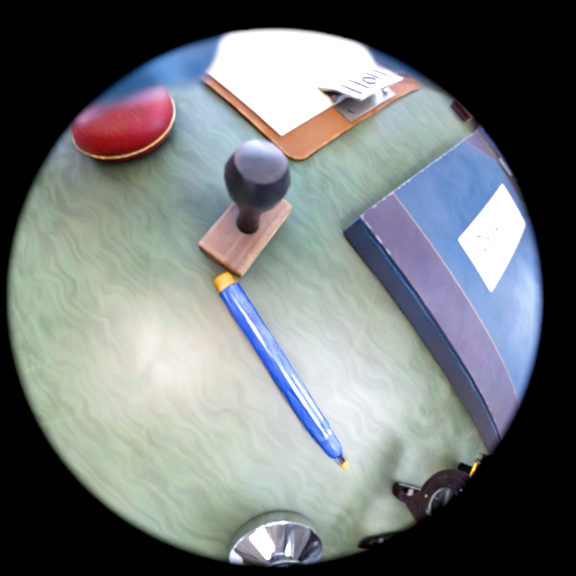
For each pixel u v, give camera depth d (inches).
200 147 6.01
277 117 6.45
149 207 5.49
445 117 8.63
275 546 4.23
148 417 4.79
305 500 5.15
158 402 4.88
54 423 4.29
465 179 6.80
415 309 5.94
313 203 6.42
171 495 4.59
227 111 6.36
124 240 5.25
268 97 6.52
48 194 4.98
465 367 5.65
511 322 6.29
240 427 5.15
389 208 5.85
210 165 5.98
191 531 4.51
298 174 6.47
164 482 4.62
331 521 5.17
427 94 8.71
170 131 5.91
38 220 4.85
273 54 6.93
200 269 5.52
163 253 5.40
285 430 5.33
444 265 5.96
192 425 4.95
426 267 5.81
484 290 6.18
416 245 5.85
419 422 6.07
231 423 5.12
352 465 5.51
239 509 4.83
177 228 5.55
